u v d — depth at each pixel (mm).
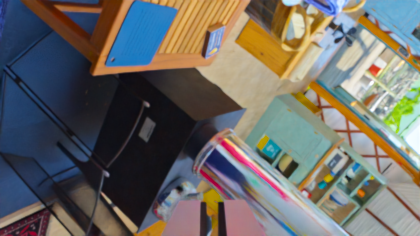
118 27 747
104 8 744
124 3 702
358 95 10858
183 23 935
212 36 1069
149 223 1562
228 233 103
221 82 2552
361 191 4250
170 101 1211
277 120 3995
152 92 1225
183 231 102
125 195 1472
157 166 1343
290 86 4087
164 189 1404
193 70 1495
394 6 3347
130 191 1451
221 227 106
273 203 1197
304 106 4218
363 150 4824
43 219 1881
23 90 994
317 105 4848
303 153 4026
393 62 7791
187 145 1257
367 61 7248
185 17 920
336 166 3907
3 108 1098
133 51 853
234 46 2274
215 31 1060
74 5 923
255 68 2855
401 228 4046
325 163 3978
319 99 4765
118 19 727
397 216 4211
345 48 4796
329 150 3894
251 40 2172
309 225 1193
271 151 4224
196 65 1177
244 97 3170
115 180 1463
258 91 3346
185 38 1002
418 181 4639
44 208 1821
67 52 1190
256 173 1208
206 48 1109
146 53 903
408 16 3327
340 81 6472
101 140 1412
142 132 1310
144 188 1413
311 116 4097
